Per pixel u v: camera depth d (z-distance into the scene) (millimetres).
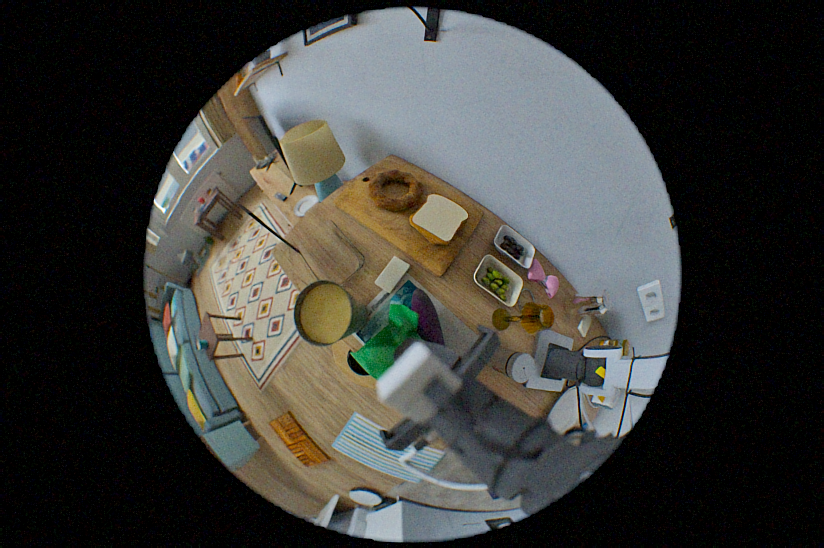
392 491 651
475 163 322
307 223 361
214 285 1107
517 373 200
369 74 220
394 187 385
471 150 299
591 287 298
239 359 927
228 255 1235
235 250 1260
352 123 424
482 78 142
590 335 306
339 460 754
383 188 382
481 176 341
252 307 1102
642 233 103
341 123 449
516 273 350
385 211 359
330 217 369
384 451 831
